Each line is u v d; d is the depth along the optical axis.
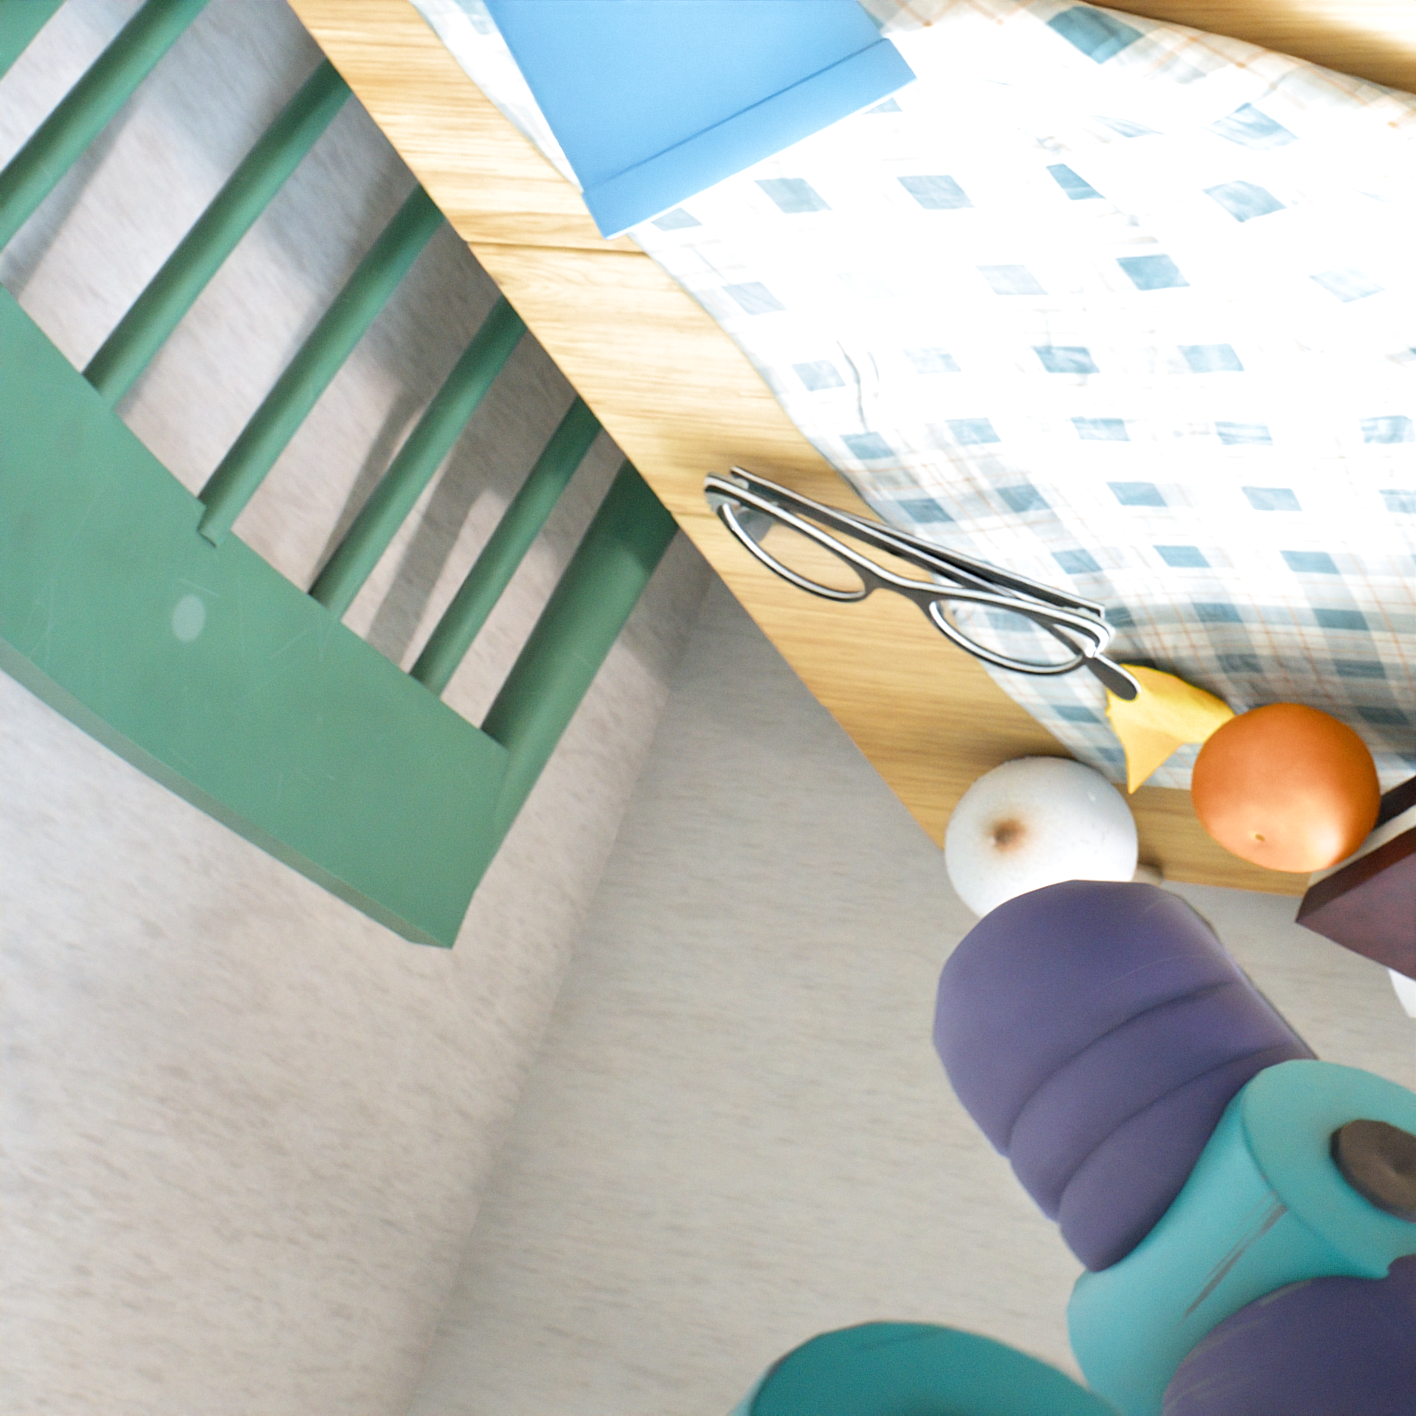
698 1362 0.913
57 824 0.730
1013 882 0.835
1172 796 0.888
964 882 0.850
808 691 1.109
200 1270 0.797
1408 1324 0.093
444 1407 0.920
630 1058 1.008
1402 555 0.680
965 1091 0.112
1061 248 0.584
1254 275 0.571
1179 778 0.867
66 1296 0.729
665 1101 0.992
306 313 0.849
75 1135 0.736
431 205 0.758
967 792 0.871
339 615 0.752
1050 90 0.502
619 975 1.035
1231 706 0.800
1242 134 0.498
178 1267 0.785
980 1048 0.111
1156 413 0.642
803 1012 1.006
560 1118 0.996
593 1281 0.945
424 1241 0.935
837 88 0.423
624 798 1.088
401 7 0.560
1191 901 1.002
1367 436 0.628
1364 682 0.761
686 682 1.127
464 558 0.955
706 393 0.692
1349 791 0.733
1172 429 0.647
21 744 0.715
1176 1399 0.096
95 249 0.741
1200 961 0.112
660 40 0.420
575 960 1.044
